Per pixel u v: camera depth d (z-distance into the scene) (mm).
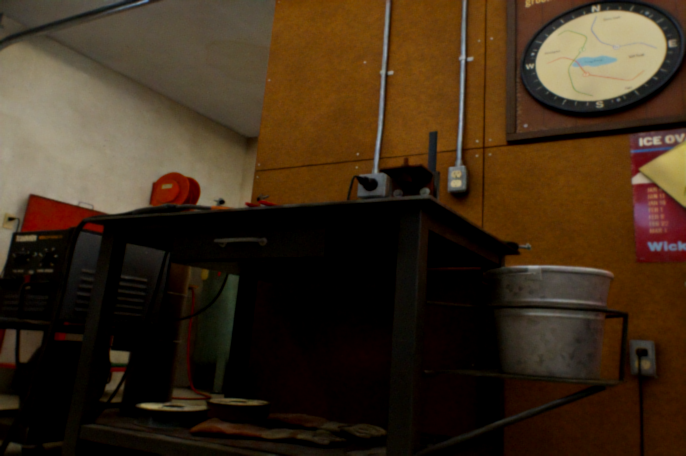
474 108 2122
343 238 1458
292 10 2672
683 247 1696
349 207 1353
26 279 1928
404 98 2270
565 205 1883
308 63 2543
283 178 2437
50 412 1880
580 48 1972
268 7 3541
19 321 1734
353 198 2255
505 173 2003
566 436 1706
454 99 2169
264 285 2337
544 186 1930
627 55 1894
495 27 2171
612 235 1794
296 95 2525
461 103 2130
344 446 1465
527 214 1931
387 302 2075
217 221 1547
